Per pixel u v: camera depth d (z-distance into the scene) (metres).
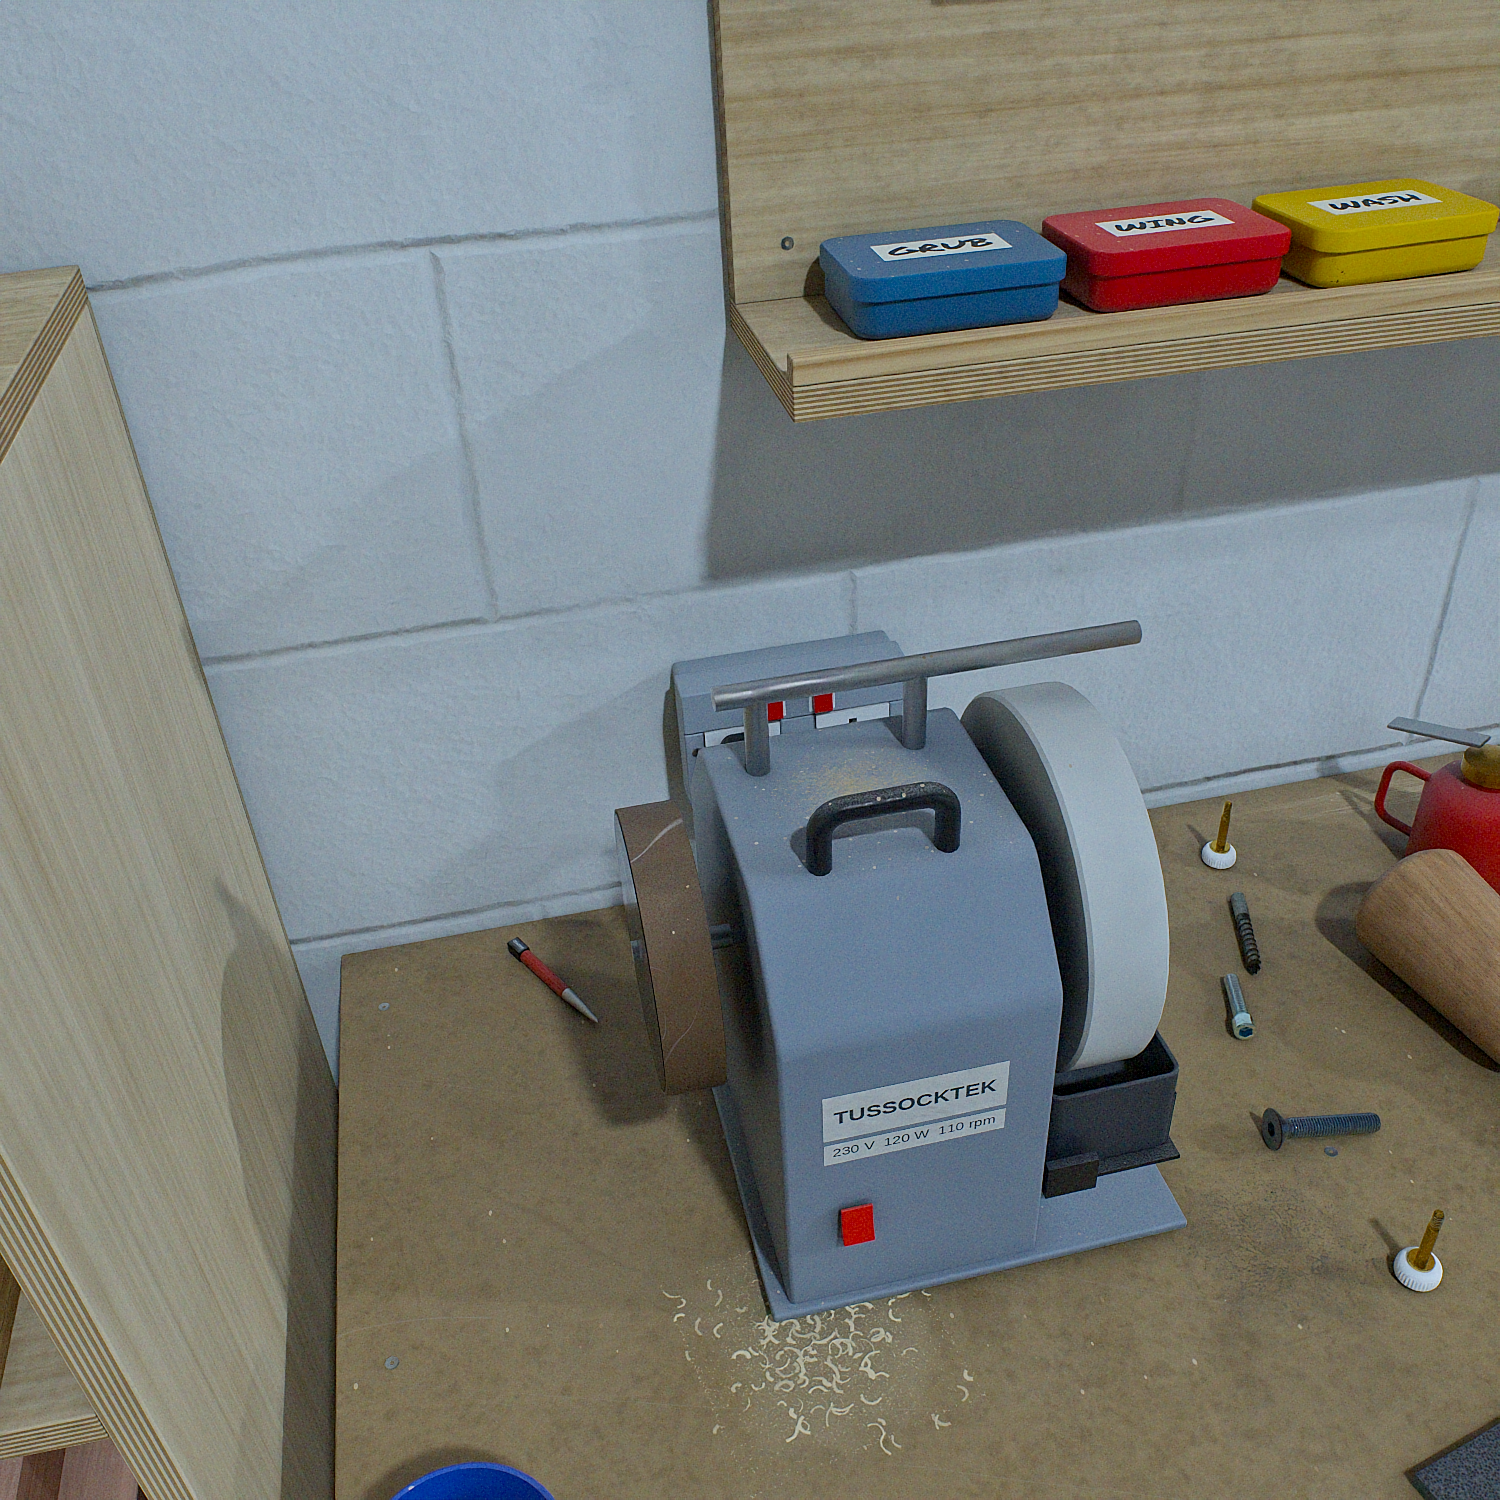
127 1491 0.730
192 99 0.679
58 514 0.606
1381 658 1.049
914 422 0.859
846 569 0.906
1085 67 0.745
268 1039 0.850
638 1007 0.932
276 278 0.733
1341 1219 0.774
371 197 0.722
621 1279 0.766
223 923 0.786
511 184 0.733
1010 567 0.933
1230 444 0.916
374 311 0.754
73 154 0.680
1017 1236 0.745
